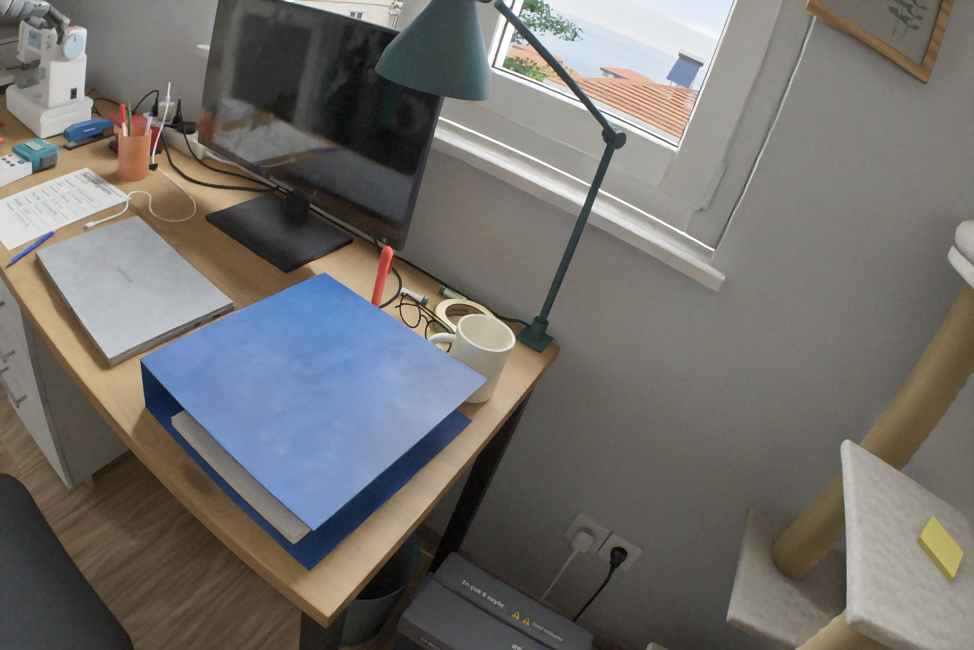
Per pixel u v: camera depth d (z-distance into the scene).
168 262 0.804
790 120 0.707
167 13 1.193
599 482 1.104
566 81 0.662
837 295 0.762
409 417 0.628
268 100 0.899
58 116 1.052
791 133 0.713
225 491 0.549
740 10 0.724
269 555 0.510
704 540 1.037
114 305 0.686
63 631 0.534
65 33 0.904
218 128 0.982
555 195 0.898
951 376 0.566
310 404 0.596
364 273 0.982
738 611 0.720
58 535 1.027
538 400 1.098
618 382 1.003
